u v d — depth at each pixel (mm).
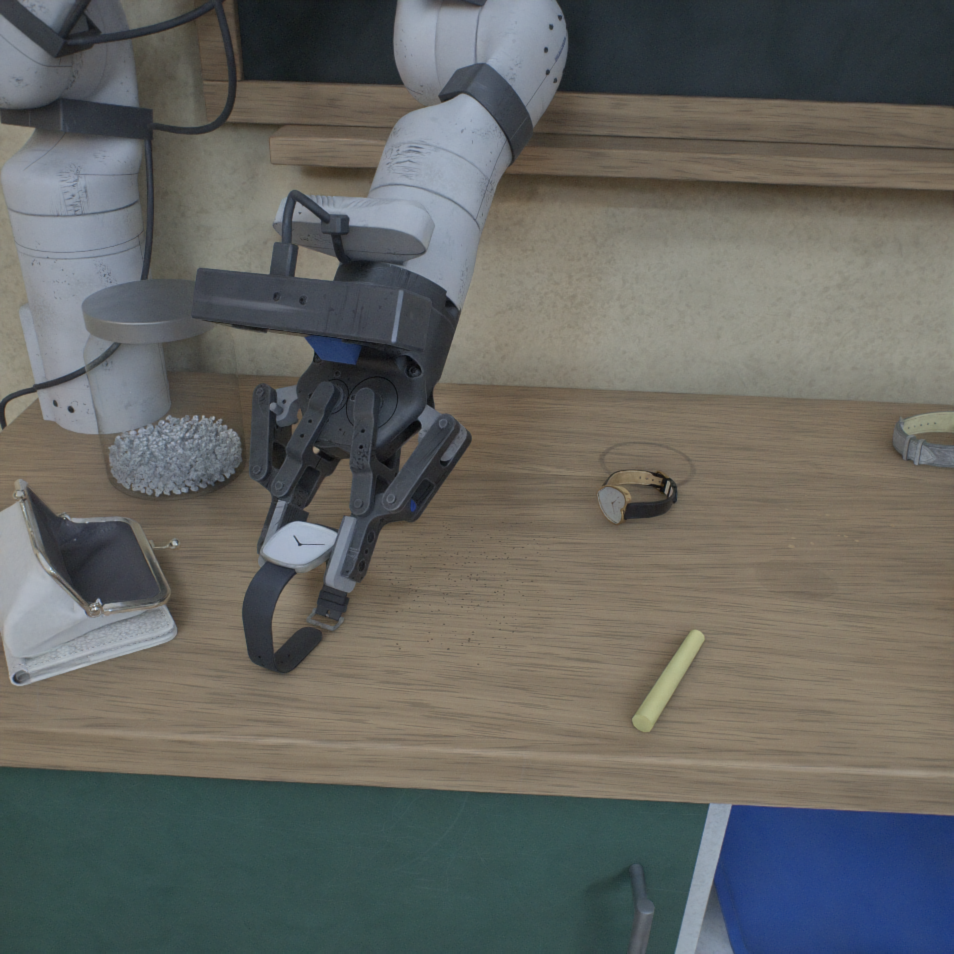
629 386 822
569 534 614
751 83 679
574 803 489
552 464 697
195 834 515
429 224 452
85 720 455
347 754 449
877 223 740
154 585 517
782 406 799
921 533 627
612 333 797
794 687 490
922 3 648
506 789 457
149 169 659
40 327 683
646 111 682
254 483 660
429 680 487
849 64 670
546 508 641
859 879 716
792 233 747
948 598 563
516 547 598
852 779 444
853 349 795
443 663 499
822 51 666
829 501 661
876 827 760
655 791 454
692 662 506
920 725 468
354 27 671
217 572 565
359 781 459
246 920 553
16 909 558
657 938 546
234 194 749
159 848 523
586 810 492
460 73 525
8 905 556
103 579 526
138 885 541
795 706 478
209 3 560
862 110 676
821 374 808
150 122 653
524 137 540
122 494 642
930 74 671
